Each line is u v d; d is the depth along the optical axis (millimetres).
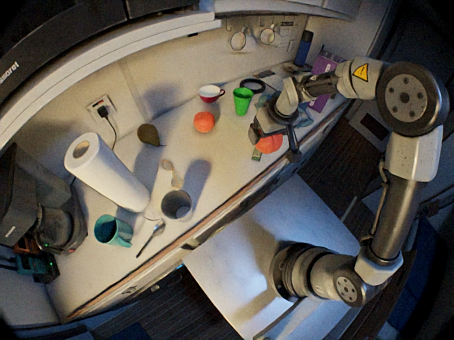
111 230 433
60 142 429
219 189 529
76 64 127
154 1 137
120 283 359
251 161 583
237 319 362
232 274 427
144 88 551
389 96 95
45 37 79
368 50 634
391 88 90
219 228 708
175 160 579
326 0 340
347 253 446
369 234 164
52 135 389
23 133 292
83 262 386
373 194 1289
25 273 227
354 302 160
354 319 656
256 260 447
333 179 1575
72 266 373
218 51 637
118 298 463
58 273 343
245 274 427
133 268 399
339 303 367
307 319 353
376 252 145
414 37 663
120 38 144
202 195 518
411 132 85
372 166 1677
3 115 84
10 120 93
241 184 539
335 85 163
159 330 901
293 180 577
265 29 640
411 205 104
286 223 502
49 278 311
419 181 92
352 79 132
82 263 384
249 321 359
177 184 526
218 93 687
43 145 378
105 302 389
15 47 54
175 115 693
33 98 108
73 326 717
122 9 122
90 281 360
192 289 1089
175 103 710
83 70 139
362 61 117
